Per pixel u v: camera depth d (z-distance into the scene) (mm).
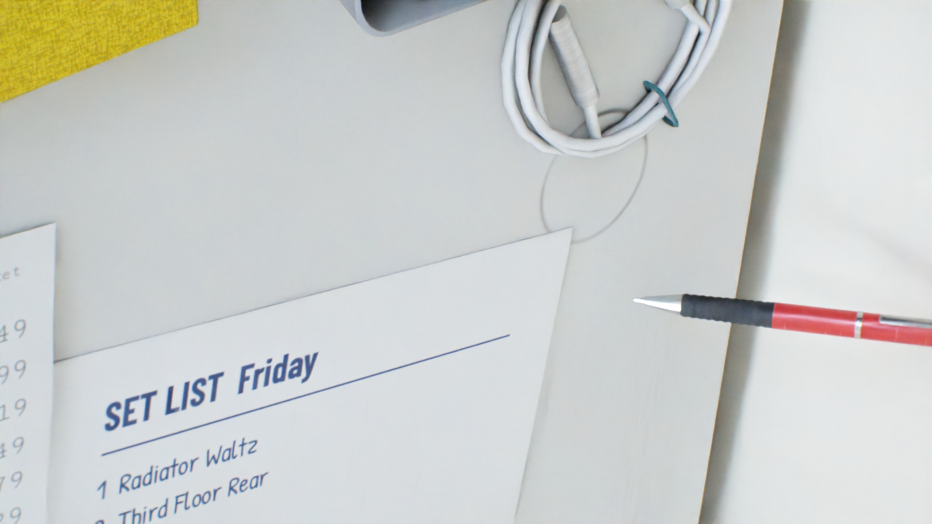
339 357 795
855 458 946
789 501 982
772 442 980
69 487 737
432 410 841
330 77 736
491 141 800
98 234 700
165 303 731
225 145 719
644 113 841
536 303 854
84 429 730
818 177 917
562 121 821
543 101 809
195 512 781
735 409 991
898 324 866
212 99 707
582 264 864
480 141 797
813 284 936
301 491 813
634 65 833
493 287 834
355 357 801
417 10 722
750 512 1002
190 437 764
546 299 857
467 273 821
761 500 995
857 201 906
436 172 789
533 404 880
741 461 997
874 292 912
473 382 850
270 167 736
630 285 890
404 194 783
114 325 721
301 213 754
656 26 832
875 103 884
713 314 884
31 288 689
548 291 856
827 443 956
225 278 744
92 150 685
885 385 922
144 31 657
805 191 925
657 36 835
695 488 983
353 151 758
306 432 801
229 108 713
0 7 620
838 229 917
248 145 725
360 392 811
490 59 782
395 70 754
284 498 809
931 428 910
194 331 744
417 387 830
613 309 889
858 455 944
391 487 845
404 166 777
